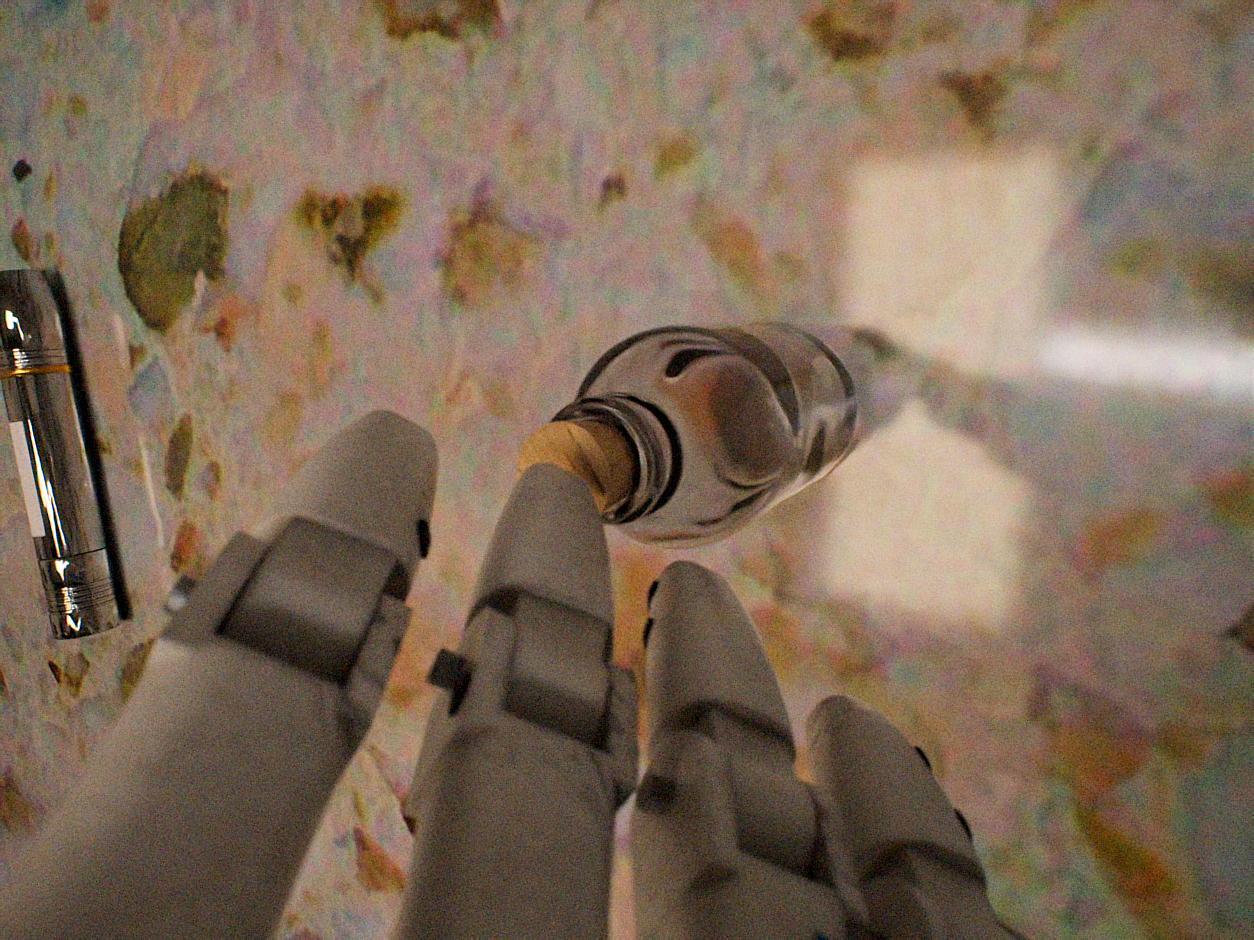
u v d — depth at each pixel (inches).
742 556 8.59
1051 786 7.56
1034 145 6.89
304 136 10.41
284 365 11.15
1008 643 7.55
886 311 7.60
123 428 12.91
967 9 6.97
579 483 4.13
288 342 11.05
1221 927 7.11
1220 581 6.75
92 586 12.93
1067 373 7.02
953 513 7.60
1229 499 6.64
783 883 2.46
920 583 7.82
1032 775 7.62
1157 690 7.06
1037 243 6.98
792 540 8.32
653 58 8.24
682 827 2.66
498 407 9.69
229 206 11.18
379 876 11.77
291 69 10.35
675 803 2.77
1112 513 7.02
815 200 7.74
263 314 11.19
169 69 11.31
